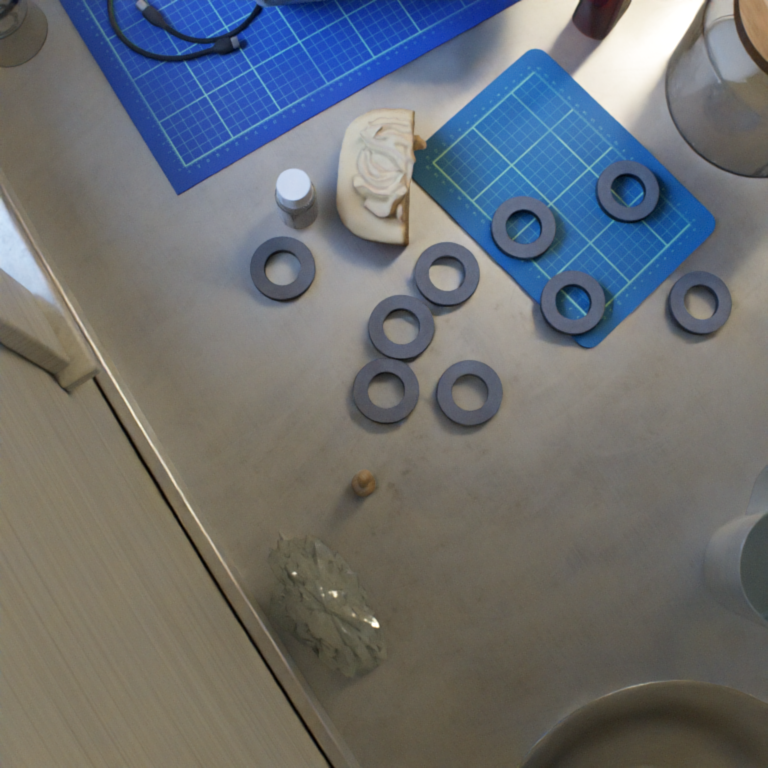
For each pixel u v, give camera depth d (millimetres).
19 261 853
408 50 1132
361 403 1079
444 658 1061
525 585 1070
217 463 1082
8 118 1124
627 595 1069
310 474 1082
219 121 1122
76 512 648
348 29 1135
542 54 1132
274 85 1127
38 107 1126
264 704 872
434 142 1120
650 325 1101
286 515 1077
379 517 1077
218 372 1093
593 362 1096
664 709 1007
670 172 1120
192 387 1091
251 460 1083
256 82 1127
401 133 1066
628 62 1135
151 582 739
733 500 1080
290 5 1138
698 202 1114
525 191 1114
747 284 1107
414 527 1076
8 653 400
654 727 1033
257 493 1079
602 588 1069
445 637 1063
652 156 1119
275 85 1127
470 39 1136
